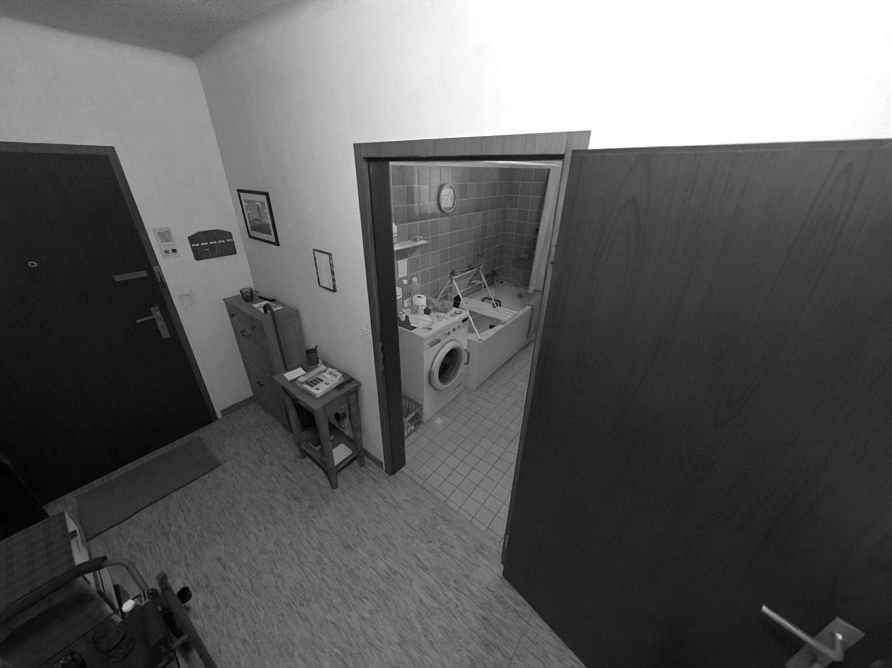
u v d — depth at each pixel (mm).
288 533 1901
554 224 977
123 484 2173
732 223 646
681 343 773
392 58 1150
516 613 1571
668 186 707
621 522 1047
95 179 1820
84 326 1948
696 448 814
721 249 670
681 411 816
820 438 638
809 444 653
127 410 2225
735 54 655
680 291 745
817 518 676
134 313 2112
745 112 672
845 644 691
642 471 942
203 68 2003
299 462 2360
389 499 2104
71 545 1248
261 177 2009
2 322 1704
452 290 3065
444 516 2005
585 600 1279
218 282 2474
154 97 1935
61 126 1698
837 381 599
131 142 1912
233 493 2130
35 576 1147
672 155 686
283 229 2056
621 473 996
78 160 1753
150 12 1405
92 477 2177
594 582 1214
